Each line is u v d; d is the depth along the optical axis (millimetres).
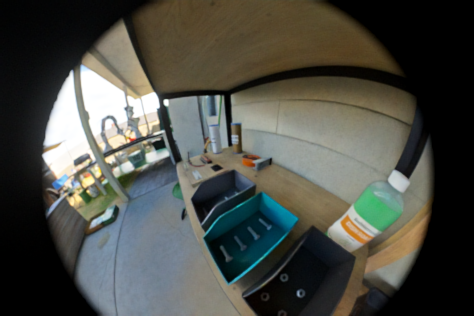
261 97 403
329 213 213
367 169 170
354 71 77
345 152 218
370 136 134
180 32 55
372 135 128
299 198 277
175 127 1070
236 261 150
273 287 104
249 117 536
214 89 465
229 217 181
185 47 98
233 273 131
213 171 407
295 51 114
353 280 62
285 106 340
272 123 428
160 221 761
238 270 136
